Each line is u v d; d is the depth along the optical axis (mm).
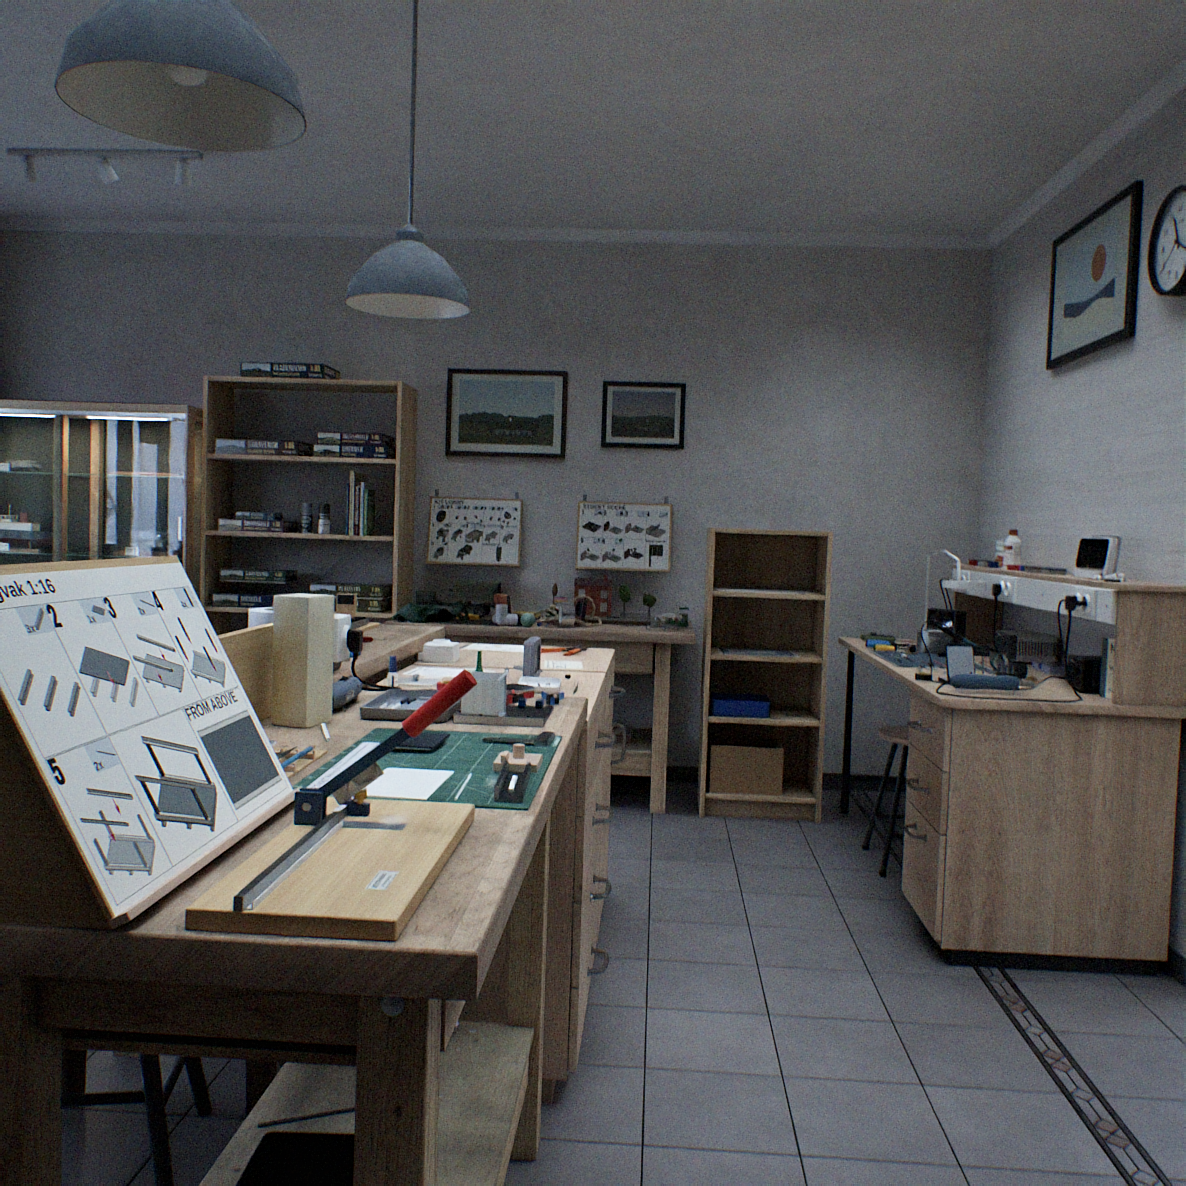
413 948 853
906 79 3232
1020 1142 2141
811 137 3731
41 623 954
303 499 5150
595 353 5040
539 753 1581
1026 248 4460
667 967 2938
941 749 3008
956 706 2955
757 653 4499
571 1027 2198
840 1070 2405
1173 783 2951
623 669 4505
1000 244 4814
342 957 853
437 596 5135
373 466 5124
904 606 5013
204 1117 2136
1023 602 3666
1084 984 2919
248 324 5127
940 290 4939
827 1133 2150
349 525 4852
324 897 908
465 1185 1522
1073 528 3843
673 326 5014
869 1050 2503
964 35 2938
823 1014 2683
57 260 5165
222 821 1093
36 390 5200
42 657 932
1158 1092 2355
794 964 2988
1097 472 3649
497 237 5031
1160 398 3204
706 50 3083
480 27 2987
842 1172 2020
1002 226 4674
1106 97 3314
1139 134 3415
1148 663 2941
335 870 979
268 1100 1726
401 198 4597
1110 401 3563
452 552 5064
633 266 5012
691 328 5010
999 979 2933
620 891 3540
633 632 4443
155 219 5057
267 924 869
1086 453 3749
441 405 5092
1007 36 2935
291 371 4826
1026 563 4321
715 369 5013
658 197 4463
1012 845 2983
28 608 946
